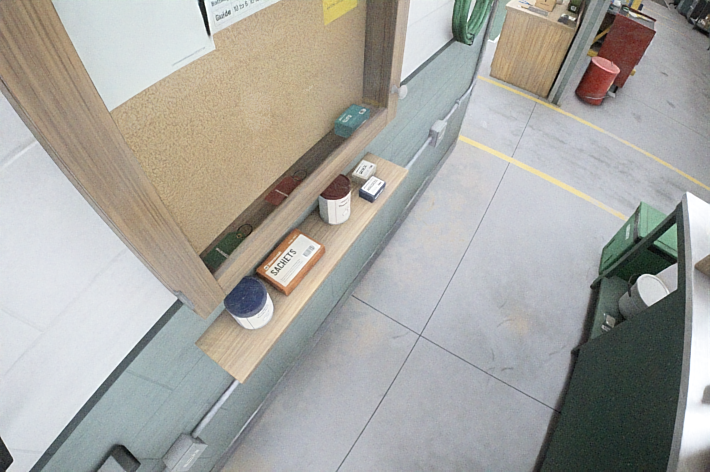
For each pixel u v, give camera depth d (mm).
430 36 1114
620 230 1914
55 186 332
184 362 754
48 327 391
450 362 1689
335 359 1692
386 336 1767
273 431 1479
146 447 750
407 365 1680
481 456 1420
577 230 2196
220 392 1011
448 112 1911
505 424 1503
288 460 1406
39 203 321
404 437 1478
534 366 1668
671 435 721
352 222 969
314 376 1639
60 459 485
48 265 362
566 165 2581
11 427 371
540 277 1980
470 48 1669
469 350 1725
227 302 726
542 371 1651
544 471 1253
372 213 988
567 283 1957
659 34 5151
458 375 1650
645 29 2670
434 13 1042
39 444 430
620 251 1783
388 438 1476
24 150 282
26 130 275
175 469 829
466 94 1996
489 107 2991
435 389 1610
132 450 697
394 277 1969
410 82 1168
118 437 629
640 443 824
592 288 1927
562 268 2018
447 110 1866
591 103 3165
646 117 3156
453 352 1719
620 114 3128
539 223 2221
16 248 314
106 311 483
